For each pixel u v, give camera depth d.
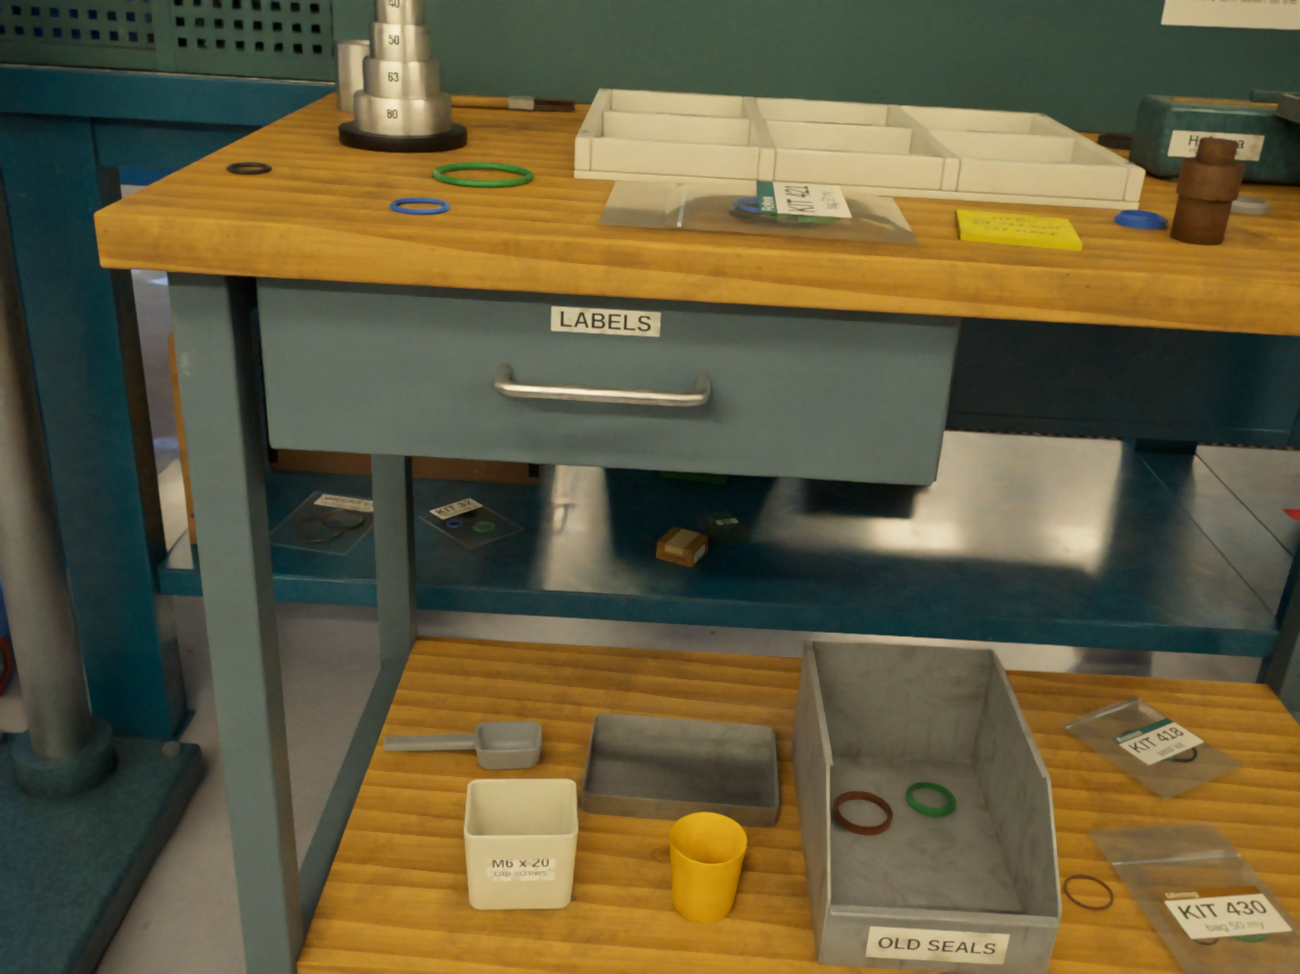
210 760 1.692
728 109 1.160
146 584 1.621
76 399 1.515
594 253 0.753
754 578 1.690
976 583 1.710
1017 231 0.814
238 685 0.927
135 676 1.682
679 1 1.233
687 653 1.532
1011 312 0.762
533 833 1.176
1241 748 1.410
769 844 1.223
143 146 1.390
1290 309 0.757
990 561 1.772
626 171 0.917
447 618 2.059
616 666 1.497
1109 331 1.509
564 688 1.449
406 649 1.512
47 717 1.501
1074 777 1.346
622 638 2.031
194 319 0.808
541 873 1.102
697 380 0.803
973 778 1.328
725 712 1.422
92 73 1.324
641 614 1.645
